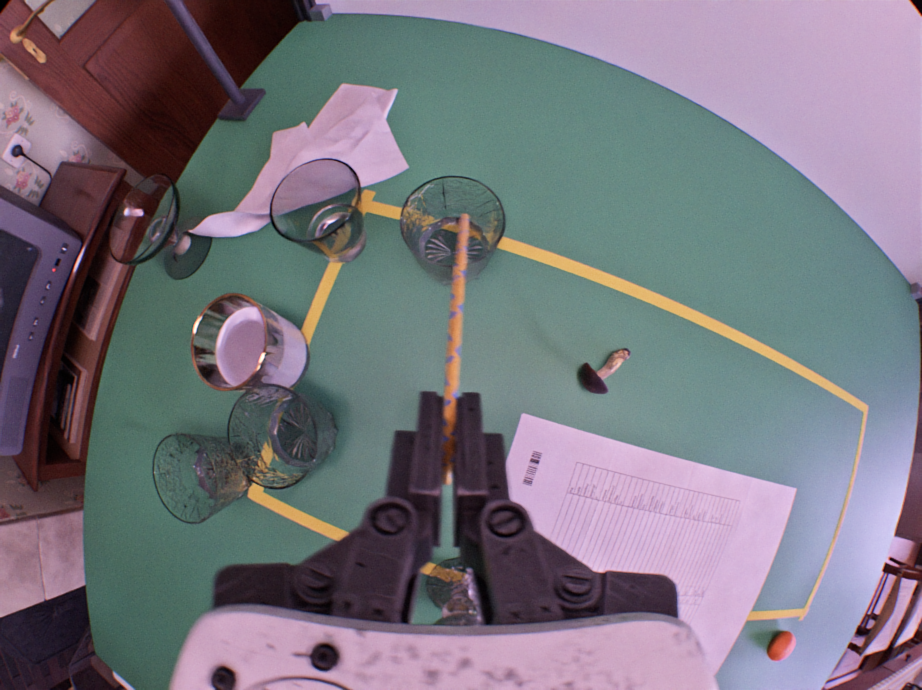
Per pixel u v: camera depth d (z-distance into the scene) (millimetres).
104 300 664
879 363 372
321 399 368
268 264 387
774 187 408
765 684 300
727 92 371
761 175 410
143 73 586
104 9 315
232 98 392
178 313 381
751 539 343
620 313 380
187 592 333
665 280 385
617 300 381
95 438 358
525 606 61
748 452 358
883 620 493
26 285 374
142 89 620
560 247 389
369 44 437
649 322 379
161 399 367
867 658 672
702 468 357
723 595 333
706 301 382
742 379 370
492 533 78
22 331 387
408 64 428
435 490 86
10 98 251
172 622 324
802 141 357
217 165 408
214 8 648
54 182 531
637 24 340
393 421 365
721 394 368
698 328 378
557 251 388
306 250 389
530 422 365
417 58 430
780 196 406
